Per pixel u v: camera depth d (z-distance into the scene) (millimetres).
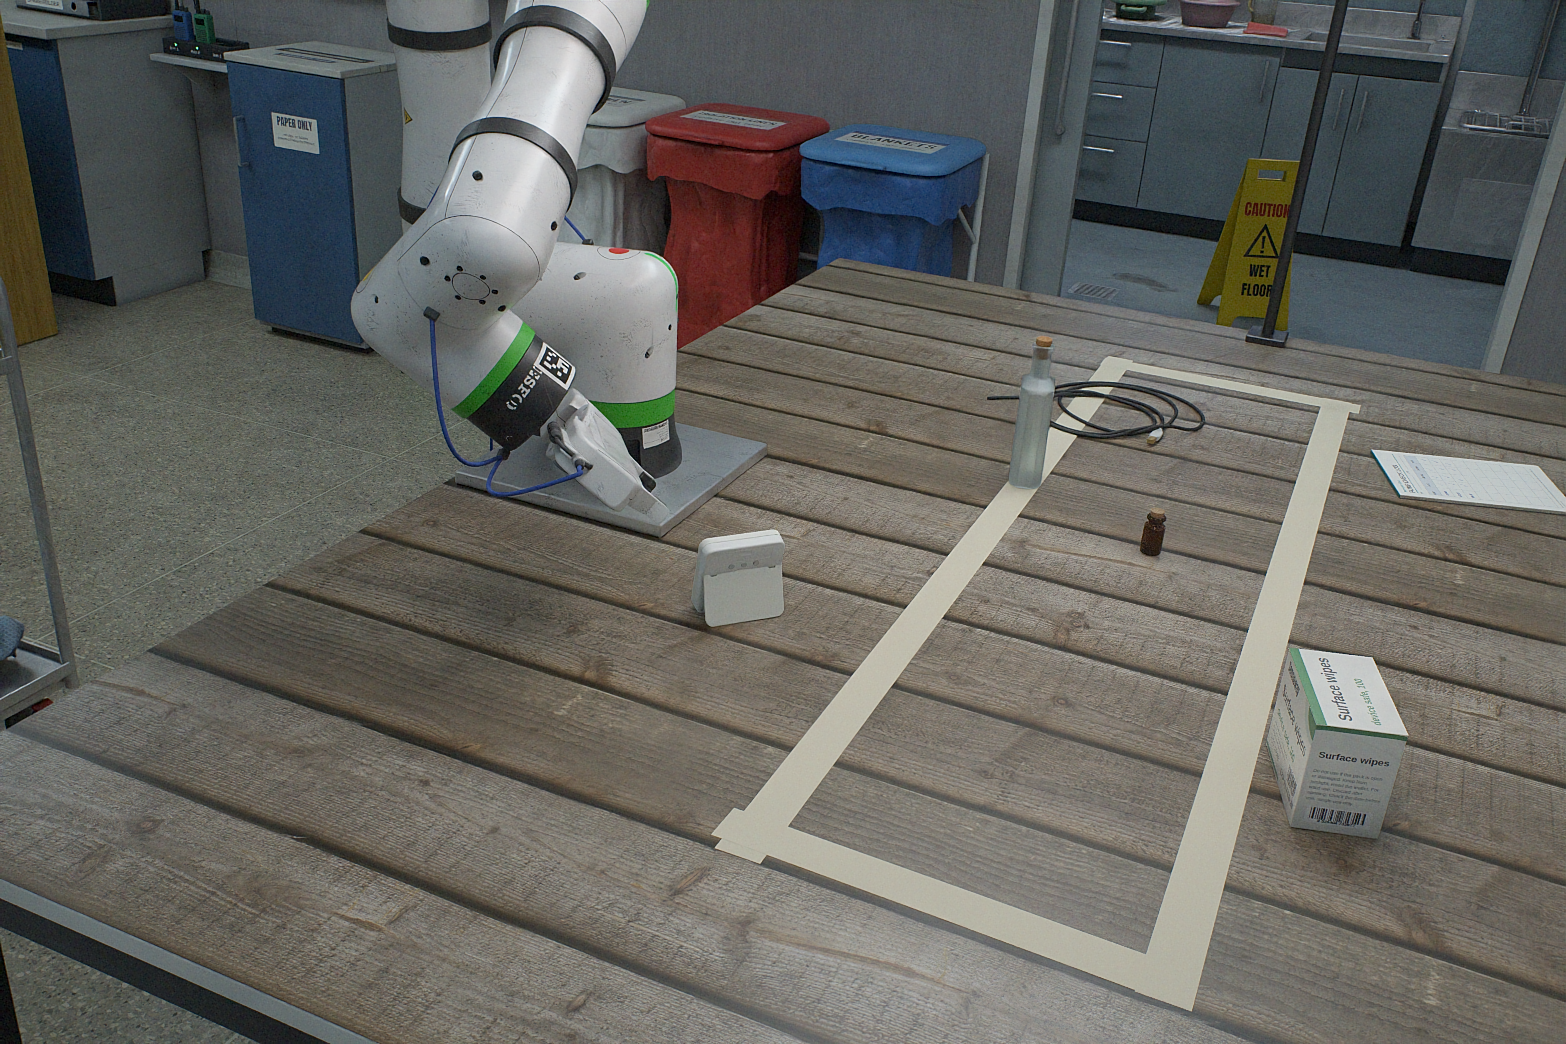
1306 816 1158
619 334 1582
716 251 3822
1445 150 6036
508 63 1247
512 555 1509
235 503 3573
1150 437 1897
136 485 3633
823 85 3979
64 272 4793
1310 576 1576
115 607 3089
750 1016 944
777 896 1051
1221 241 5489
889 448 1836
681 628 1393
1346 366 2243
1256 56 6223
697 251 3843
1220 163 6446
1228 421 1995
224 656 1301
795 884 1064
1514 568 1624
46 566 2463
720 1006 950
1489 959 1039
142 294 4953
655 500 1314
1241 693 1346
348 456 3870
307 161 4342
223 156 5003
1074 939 1029
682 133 3667
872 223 3597
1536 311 3441
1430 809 1199
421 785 1146
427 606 1403
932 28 3794
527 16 1259
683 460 1721
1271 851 1135
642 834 1106
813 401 1972
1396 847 1150
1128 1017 964
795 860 1088
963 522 1648
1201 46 6300
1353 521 1715
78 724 1195
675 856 1085
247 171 4457
